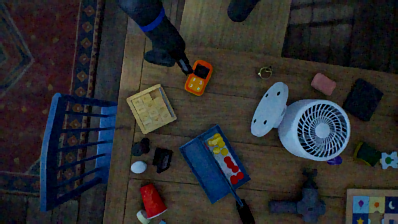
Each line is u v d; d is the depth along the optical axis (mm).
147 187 946
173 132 1006
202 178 1016
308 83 1064
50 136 842
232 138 1030
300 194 1059
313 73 1066
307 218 1008
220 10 1109
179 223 1007
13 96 1640
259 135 901
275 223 1047
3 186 1632
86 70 1686
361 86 1068
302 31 1847
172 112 996
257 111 1012
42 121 1658
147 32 613
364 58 1896
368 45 1899
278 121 922
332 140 916
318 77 1040
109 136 1266
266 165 1044
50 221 1668
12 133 1638
